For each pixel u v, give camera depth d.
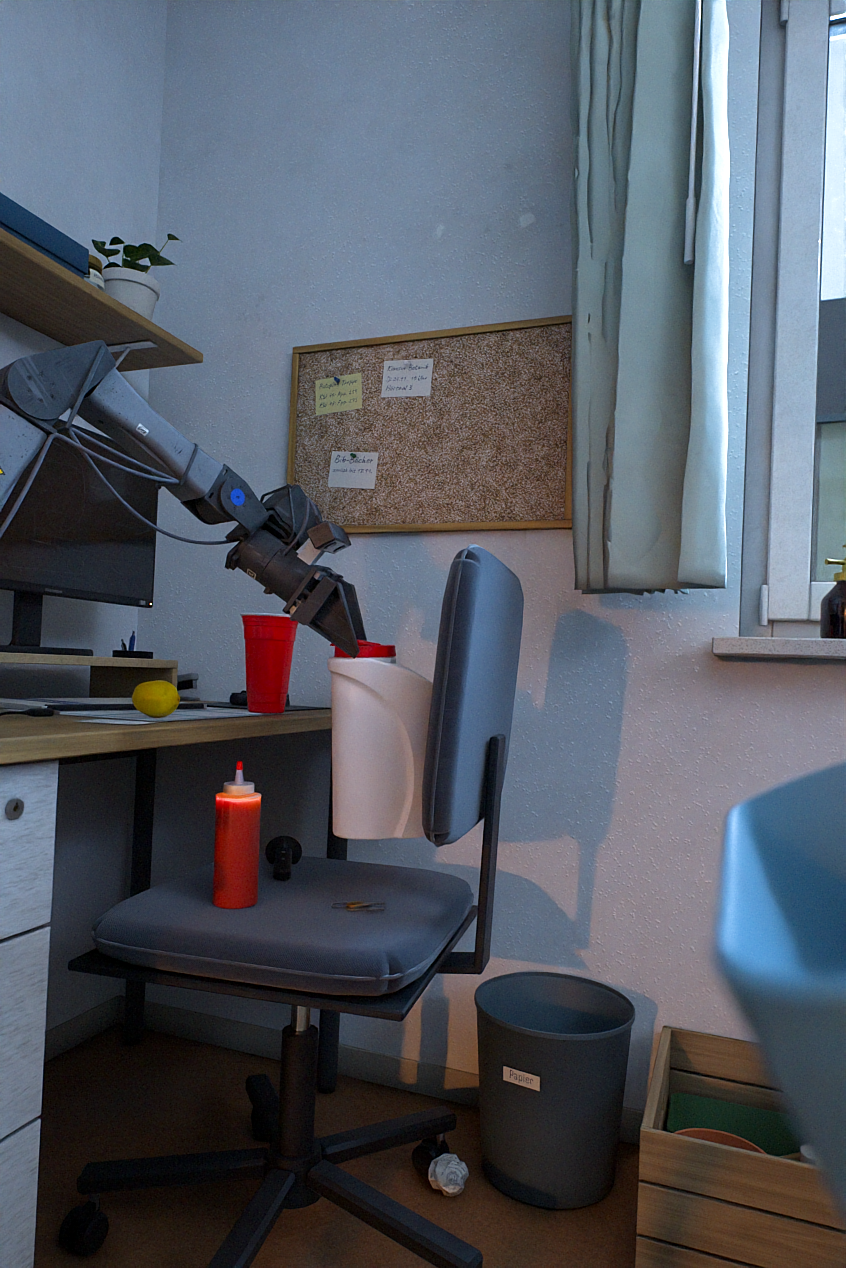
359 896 1.161
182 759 1.826
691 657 1.452
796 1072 0.090
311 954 0.942
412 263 1.666
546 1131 1.257
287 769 1.731
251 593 1.776
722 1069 1.393
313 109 1.760
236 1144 1.403
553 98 1.573
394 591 1.657
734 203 1.450
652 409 1.299
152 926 1.005
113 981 1.848
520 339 1.569
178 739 1.042
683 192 1.328
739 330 1.441
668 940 1.450
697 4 1.296
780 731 1.397
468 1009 1.575
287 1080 1.153
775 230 1.574
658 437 1.300
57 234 1.401
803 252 1.538
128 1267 1.109
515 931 1.548
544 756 1.539
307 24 1.772
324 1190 1.118
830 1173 0.093
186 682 1.747
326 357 1.716
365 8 1.723
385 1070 1.623
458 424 1.608
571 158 1.557
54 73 1.609
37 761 0.860
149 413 0.940
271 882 1.217
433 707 0.929
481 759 1.075
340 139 1.734
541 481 1.545
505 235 1.598
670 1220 1.085
